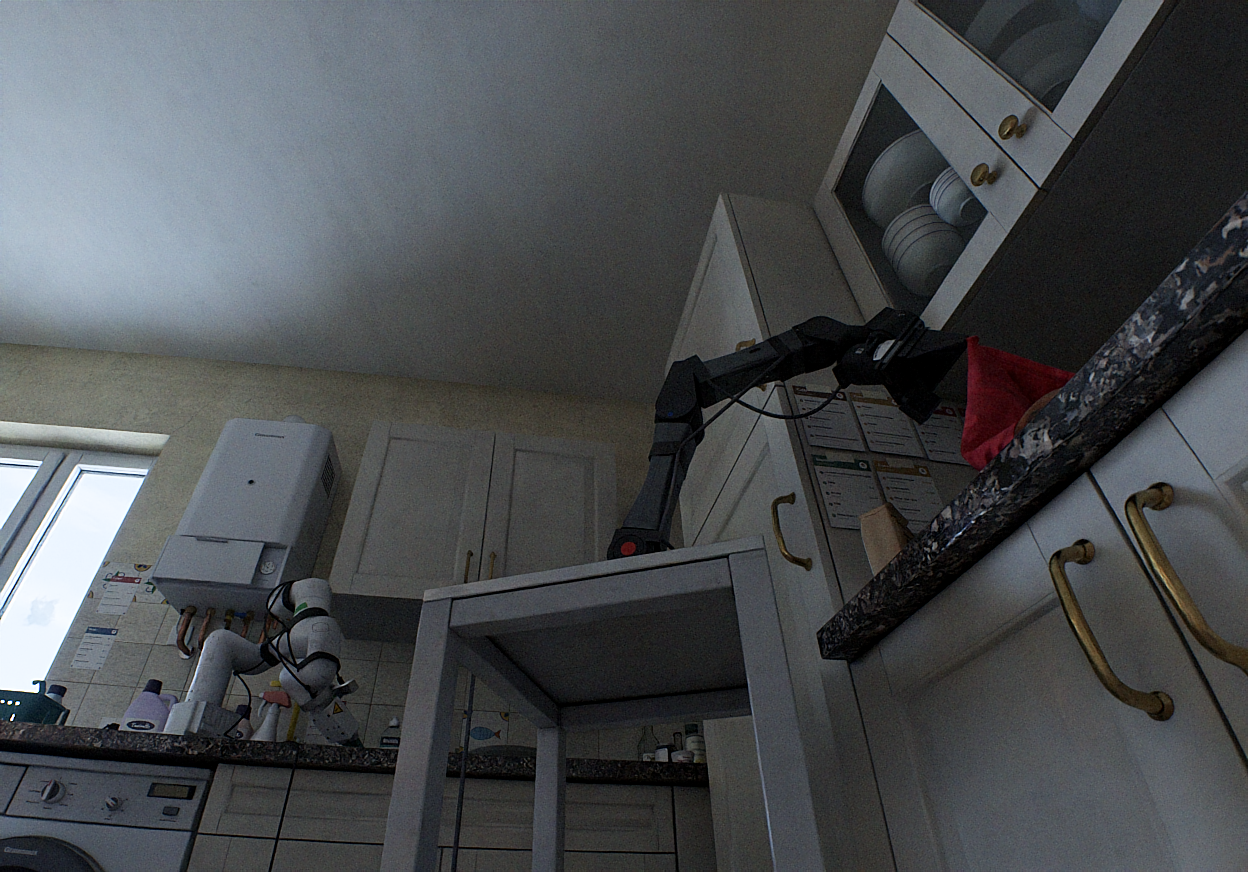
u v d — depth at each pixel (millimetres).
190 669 1934
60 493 2366
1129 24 661
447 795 1298
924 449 1058
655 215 2179
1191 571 376
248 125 1917
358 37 1720
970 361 680
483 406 2777
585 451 2253
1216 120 713
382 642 2079
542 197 2129
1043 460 464
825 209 1465
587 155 2008
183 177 2050
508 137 1962
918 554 610
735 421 1312
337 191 2107
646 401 2935
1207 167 764
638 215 2180
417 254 2311
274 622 1944
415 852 510
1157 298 373
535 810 852
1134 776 409
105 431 2432
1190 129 726
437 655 615
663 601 584
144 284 2399
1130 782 410
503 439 2232
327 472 2268
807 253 1397
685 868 1276
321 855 1198
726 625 701
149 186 2071
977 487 534
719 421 1405
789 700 485
